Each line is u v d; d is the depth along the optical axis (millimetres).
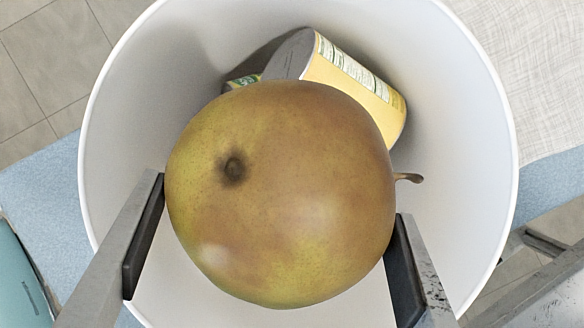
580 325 538
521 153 542
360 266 101
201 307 293
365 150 97
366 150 97
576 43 529
